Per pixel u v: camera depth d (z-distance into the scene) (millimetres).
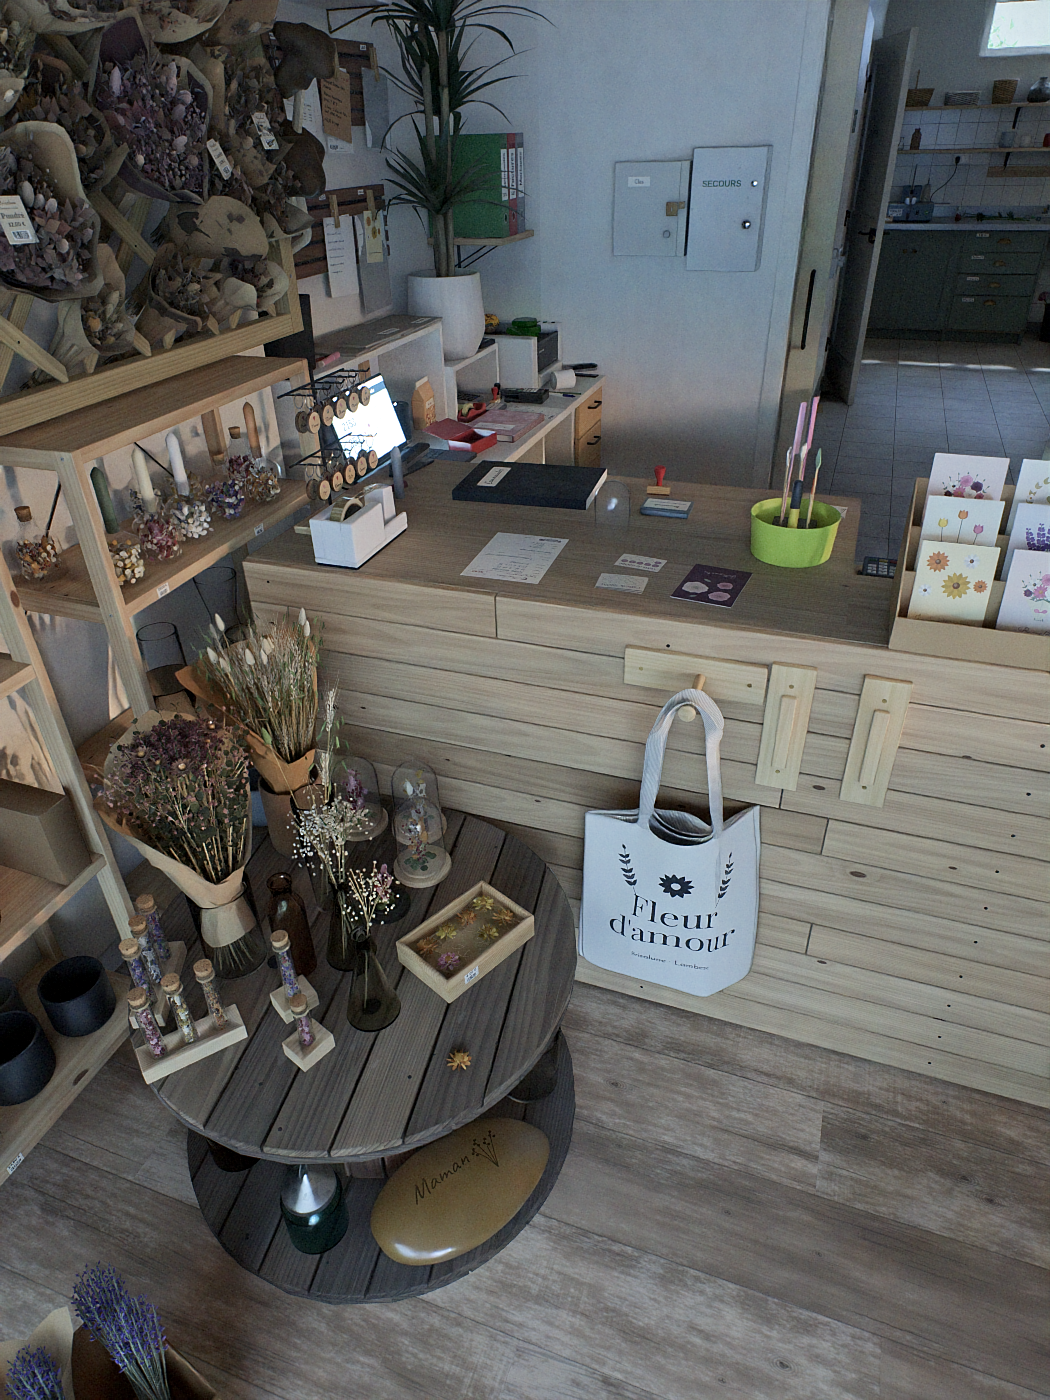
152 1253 1548
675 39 2996
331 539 1623
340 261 2728
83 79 1381
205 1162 1651
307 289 2644
